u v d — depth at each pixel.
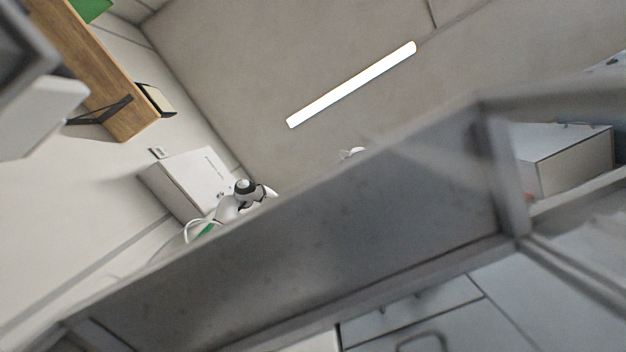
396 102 1.721
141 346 0.569
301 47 1.573
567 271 0.330
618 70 0.186
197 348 0.575
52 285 0.531
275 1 1.471
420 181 0.406
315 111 1.676
